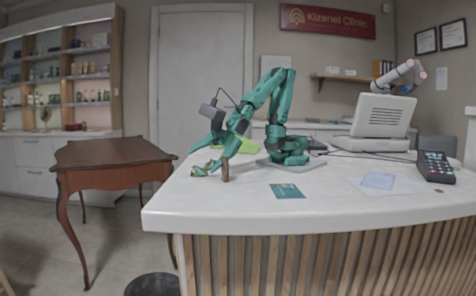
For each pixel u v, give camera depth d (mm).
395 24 2401
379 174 562
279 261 516
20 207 2088
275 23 2403
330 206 393
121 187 1223
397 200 405
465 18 1379
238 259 496
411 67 1605
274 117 611
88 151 1441
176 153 2628
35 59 2282
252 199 426
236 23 2394
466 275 540
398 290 531
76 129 2294
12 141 2133
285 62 2385
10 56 2148
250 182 520
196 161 697
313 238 507
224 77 2495
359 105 805
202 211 372
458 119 1619
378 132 865
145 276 1009
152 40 2392
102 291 1199
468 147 612
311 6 2336
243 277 506
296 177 558
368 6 2365
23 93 2253
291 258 498
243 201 416
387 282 529
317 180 535
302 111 2575
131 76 2473
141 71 2467
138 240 1810
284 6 2333
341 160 736
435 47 1795
